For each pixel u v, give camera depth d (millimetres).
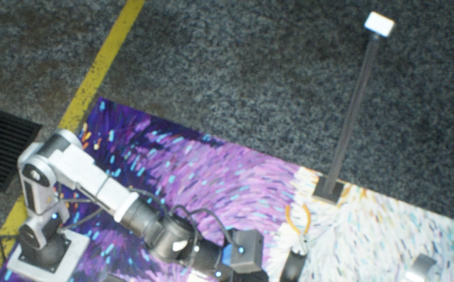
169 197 2181
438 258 2091
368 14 3586
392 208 2154
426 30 3543
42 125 3377
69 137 1718
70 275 2078
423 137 3315
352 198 2168
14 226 3181
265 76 3458
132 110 2300
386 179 3237
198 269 1702
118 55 3519
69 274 2073
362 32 3546
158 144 2251
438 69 3455
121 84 3455
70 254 2097
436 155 3279
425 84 3424
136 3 3638
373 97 3402
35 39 3565
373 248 2106
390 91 3413
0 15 3625
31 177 1739
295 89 3427
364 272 2078
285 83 3441
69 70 3491
